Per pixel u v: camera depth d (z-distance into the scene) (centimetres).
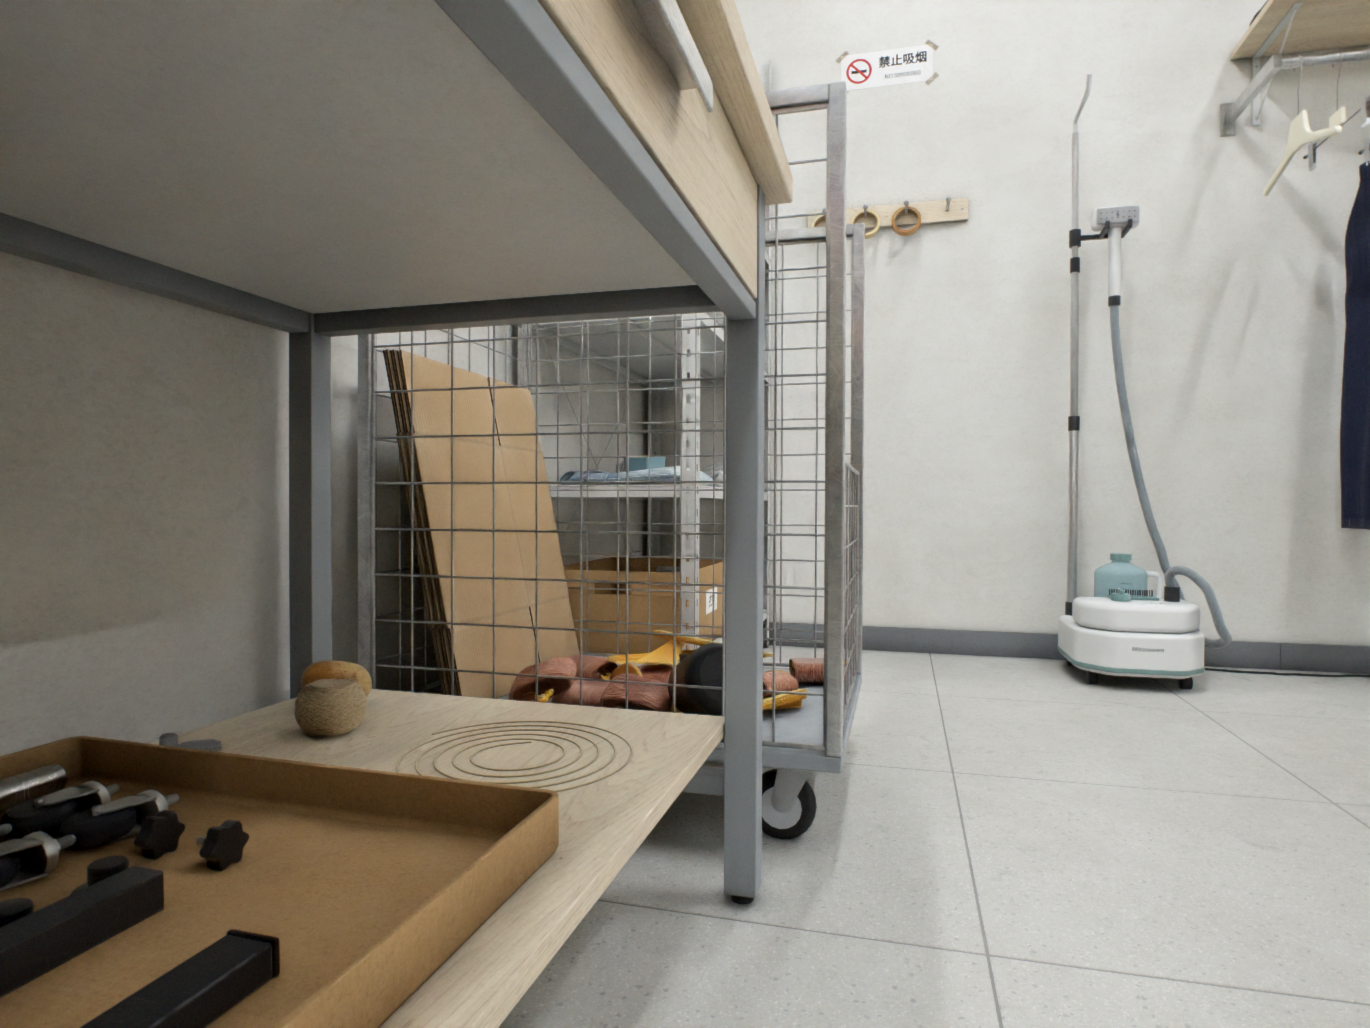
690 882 99.6
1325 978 78.4
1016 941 85.9
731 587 93.3
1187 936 86.6
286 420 115.4
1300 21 212.1
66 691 84.6
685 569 171.6
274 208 67.9
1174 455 237.5
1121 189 240.3
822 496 265.6
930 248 255.4
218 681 104.0
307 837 60.0
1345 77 224.1
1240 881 99.4
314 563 109.4
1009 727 170.1
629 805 68.3
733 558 93.2
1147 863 104.7
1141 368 239.6
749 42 270.0
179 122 52.3
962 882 99.6
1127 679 217.5
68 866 54.5
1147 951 83.7
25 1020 38.0
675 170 58.5
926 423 256.5
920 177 255.9
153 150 56.5
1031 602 248.8
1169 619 200.2
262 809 65.4
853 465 155.8
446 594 125.9
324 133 54.1
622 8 47.1
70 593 85.0
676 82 58.3
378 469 136.0
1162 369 238.0
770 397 269.8
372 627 123.6
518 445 160.7
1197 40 234.1
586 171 60.4
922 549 257.3
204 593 101.8
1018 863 104.9
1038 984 78.0
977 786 134.1
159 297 95.1
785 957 82.9
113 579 89.8
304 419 108.9
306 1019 33.5
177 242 76.6
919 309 256.5
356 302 99.9
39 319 81.5
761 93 75.6
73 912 43.7
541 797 59.5
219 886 52.0
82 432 86.1
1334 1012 73.0
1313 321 227.3
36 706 81.5
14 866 51.0
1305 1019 72.1
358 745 84.8
